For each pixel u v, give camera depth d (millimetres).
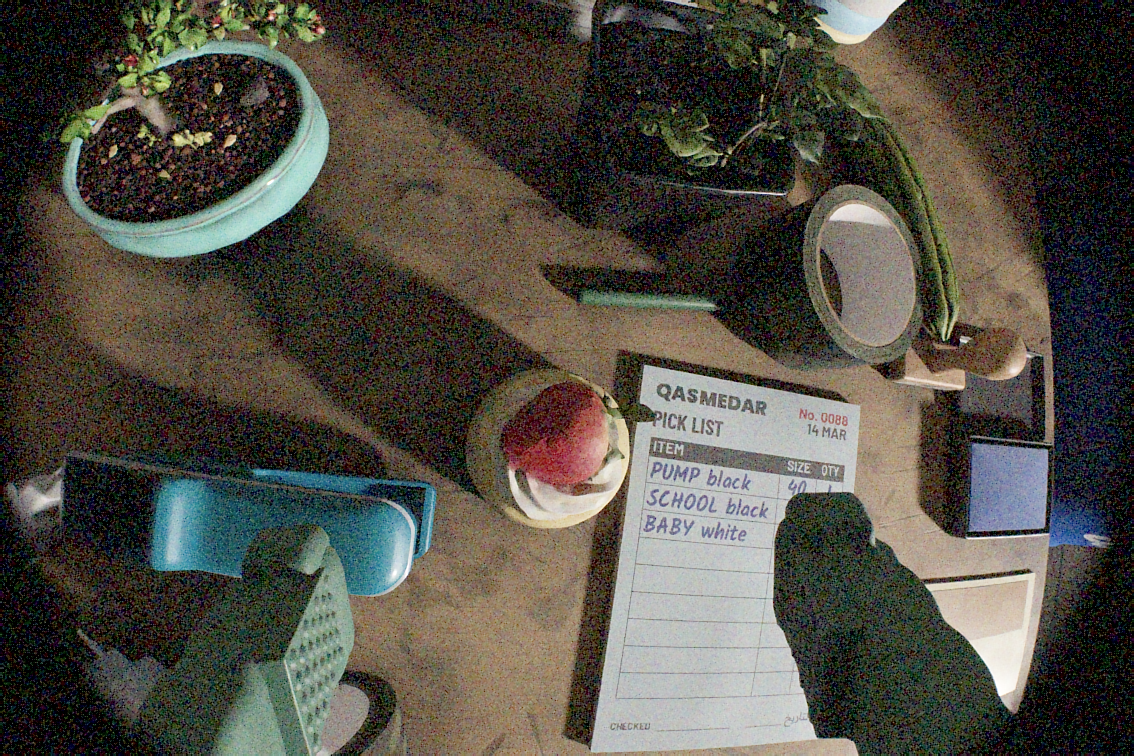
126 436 215
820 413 296
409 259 256
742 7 150
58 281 213
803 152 187
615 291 270
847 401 309
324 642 88
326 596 93
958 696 52
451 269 261
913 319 265
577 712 250
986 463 317
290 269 242
